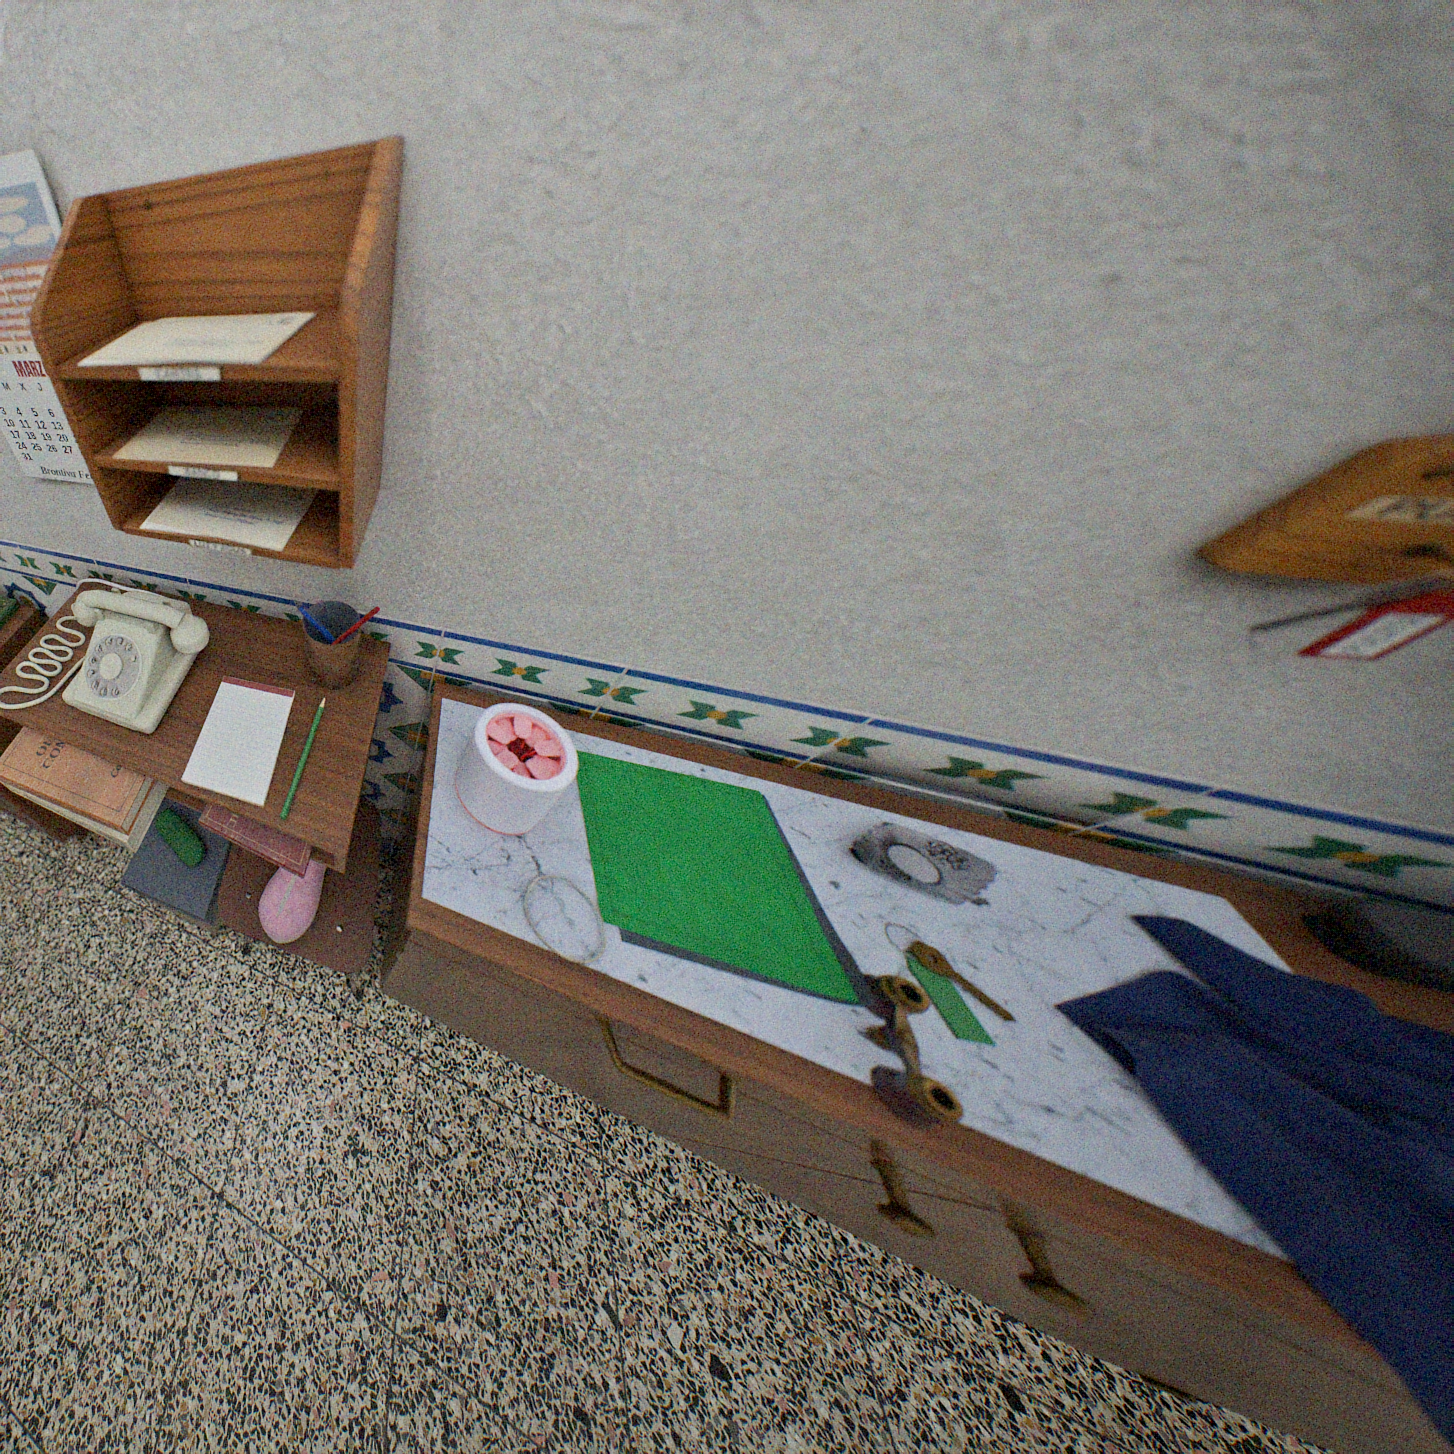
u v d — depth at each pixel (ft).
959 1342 2.230
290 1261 2.651
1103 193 0.732
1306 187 0.669
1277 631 0.984
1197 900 1.273
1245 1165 0.969
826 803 1.559
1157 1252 0.928
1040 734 1.307
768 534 1.240
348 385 0.956
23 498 2.570
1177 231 0.729
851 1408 2.155
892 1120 1.086
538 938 1.408
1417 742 1.013
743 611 1.406
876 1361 2.224
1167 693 1.130
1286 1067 1.032
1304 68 0.618
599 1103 2.647
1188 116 0.668
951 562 1.124
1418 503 0.779
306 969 3.593
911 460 1.030
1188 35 0.632
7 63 1.203
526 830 1.582
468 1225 2.656
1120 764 1.275
